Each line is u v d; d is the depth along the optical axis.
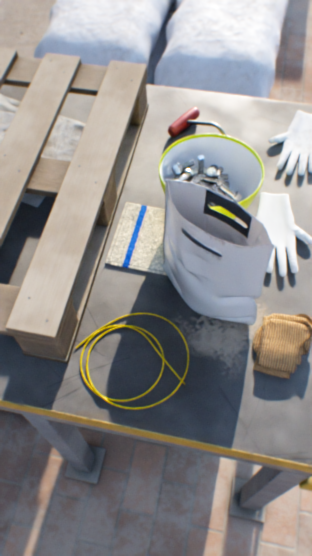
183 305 1.119
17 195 1.105
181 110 1.434
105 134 1.192
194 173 1.198
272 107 1.429
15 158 1.161
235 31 1.941
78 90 1.314
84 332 1.092
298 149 1.335
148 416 0.996
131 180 1.307
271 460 0.960
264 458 0.958
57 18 2.028
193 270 0.946
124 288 1.145
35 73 1.343
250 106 1.434
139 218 1.239
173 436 0.974
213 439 0.970
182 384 1.027
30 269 1.007
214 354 1.058
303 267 1.159
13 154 1.168
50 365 1.056
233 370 1.039
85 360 1.060
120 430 1.018
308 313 1.100
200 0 2.047
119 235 1.215
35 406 1.013
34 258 1.020
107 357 1.062
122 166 1.306
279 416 0.989
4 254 1.202
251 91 1.861
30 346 1.013
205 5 2.030
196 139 1.201
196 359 1.054
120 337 1.084
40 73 1.311
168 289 1.140
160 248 1.192
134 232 1.218
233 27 1.955
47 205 1.273
